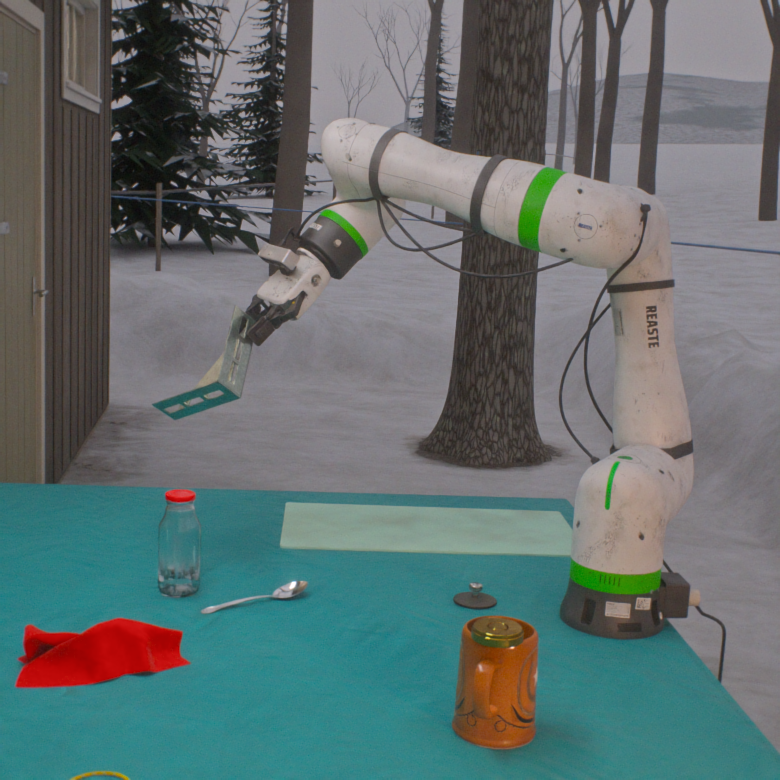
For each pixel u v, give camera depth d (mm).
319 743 1307
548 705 1434
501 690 1305
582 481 1688
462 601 1765
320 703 1408
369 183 1800
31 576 1799
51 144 5063
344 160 1804
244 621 1659
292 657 1541
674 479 1730
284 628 1640
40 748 1264
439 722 1373
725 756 1325
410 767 1263
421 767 1264
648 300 1791
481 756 1296
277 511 2224
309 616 1691
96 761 1242
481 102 6294
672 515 1733
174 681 1449
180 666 1495
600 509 1653
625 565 1653
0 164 4029
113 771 1223
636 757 1311
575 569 1703
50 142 5037
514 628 1306
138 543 1988
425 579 1877
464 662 1328
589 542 1671
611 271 1818
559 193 1640
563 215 1631
